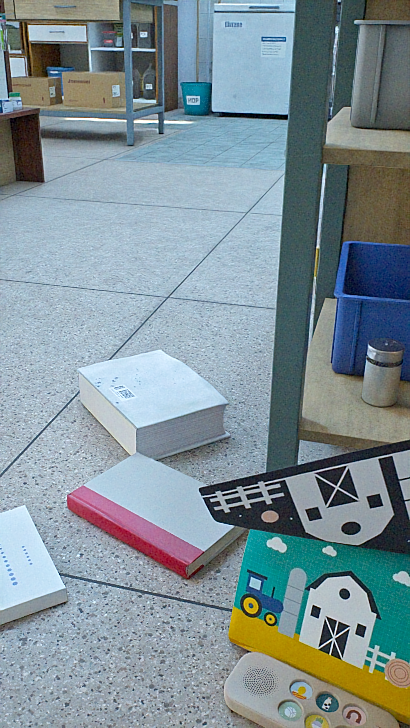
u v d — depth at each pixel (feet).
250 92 18.544
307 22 2.316
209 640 2.508
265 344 4.948
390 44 2.844
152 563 2.871
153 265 6.622
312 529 2.098
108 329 5.158
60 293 5.863
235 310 5.558
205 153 13.017
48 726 2.187
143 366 4.052
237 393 4.258
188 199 9.350
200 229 7.894
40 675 2.360
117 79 14.119
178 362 4.065
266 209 8.871
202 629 2.555
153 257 6.862
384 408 3.163
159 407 3.610
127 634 2.528
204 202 9.194
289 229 2.622
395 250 4.110
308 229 2.603
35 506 3.207
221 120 18.295
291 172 2.532
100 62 20.171
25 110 9.499
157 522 2.984
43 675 2.361
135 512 3.045
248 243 7.384
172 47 20.113
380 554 2.219
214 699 2.285
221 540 2.934
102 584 2.757
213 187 10.128
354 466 1.946
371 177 4.147
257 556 2.381
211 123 17.616
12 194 9.475
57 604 2.656
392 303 3.230
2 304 5.603
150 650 2.464
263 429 3.870
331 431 2.970
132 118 13.655
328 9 2.284
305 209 2.575
